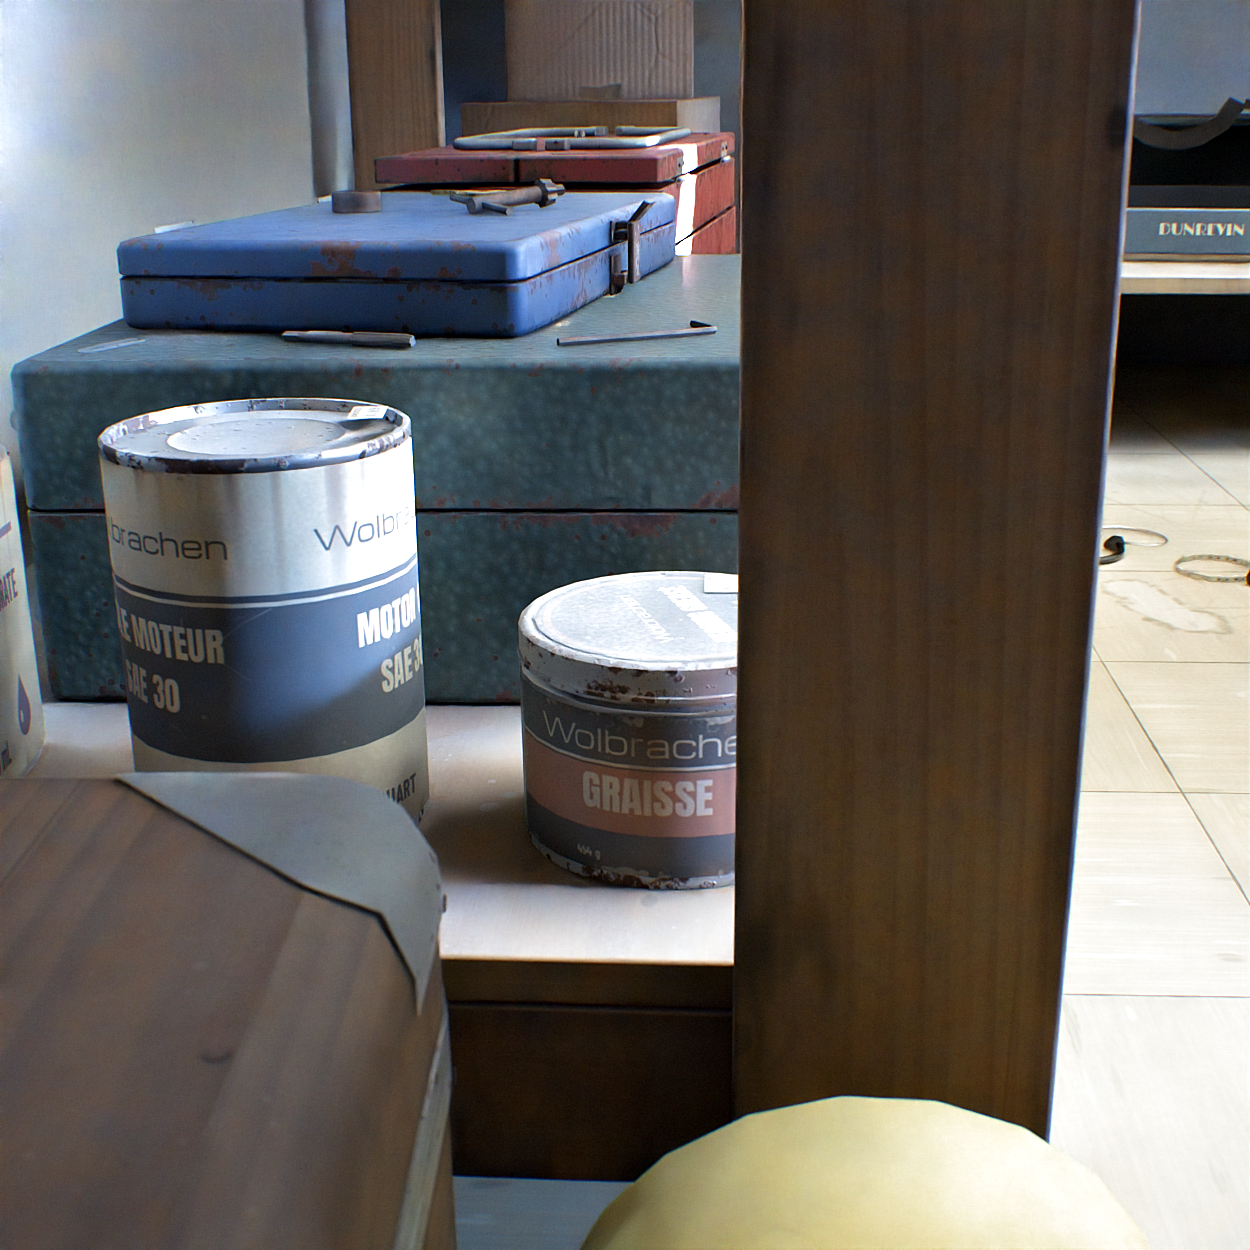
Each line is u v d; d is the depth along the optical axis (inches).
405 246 27.42
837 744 16.80
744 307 15.51
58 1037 9.80
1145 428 76.62
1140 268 69.45
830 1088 18.08
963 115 14.82
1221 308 91.91
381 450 21.07
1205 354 92.76
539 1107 20.18
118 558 21.31
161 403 26.00
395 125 64.94
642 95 73.45
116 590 21.79
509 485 26.14
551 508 26.23
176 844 12.28
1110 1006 29.34
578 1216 24.11
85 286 43.09
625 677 20.34
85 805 12.96
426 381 25.68
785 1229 14.09
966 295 15.32
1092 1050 28.02
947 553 16.10
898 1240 13.71
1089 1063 27.66
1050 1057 17.77
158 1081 9.36
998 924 17.32
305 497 20.37
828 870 17.25
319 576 20.74
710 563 26.37
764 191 15.15
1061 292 15.25
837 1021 17.81
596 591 23.18
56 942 10.89
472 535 26.42
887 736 16.74
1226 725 41.84
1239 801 37.48
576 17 72.26
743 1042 17.97
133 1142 8.81
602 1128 20.22
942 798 16.91
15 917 11.22
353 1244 9.39
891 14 14.59
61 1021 9.97
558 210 33.34
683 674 20.21
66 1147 8.77
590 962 19.53
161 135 48.61
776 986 17.72
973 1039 17.77
